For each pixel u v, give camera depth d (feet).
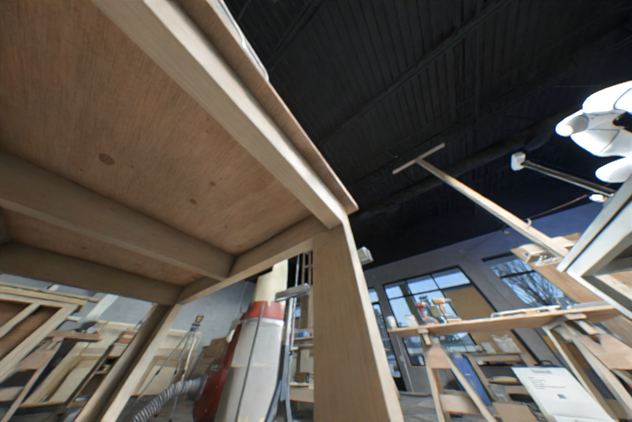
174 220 1.416
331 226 1.052
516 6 7.724
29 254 1.678
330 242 0.984
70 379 8.917
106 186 1.148
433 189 15.731
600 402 3.619
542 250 5.257
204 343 15.552
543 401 3.459
